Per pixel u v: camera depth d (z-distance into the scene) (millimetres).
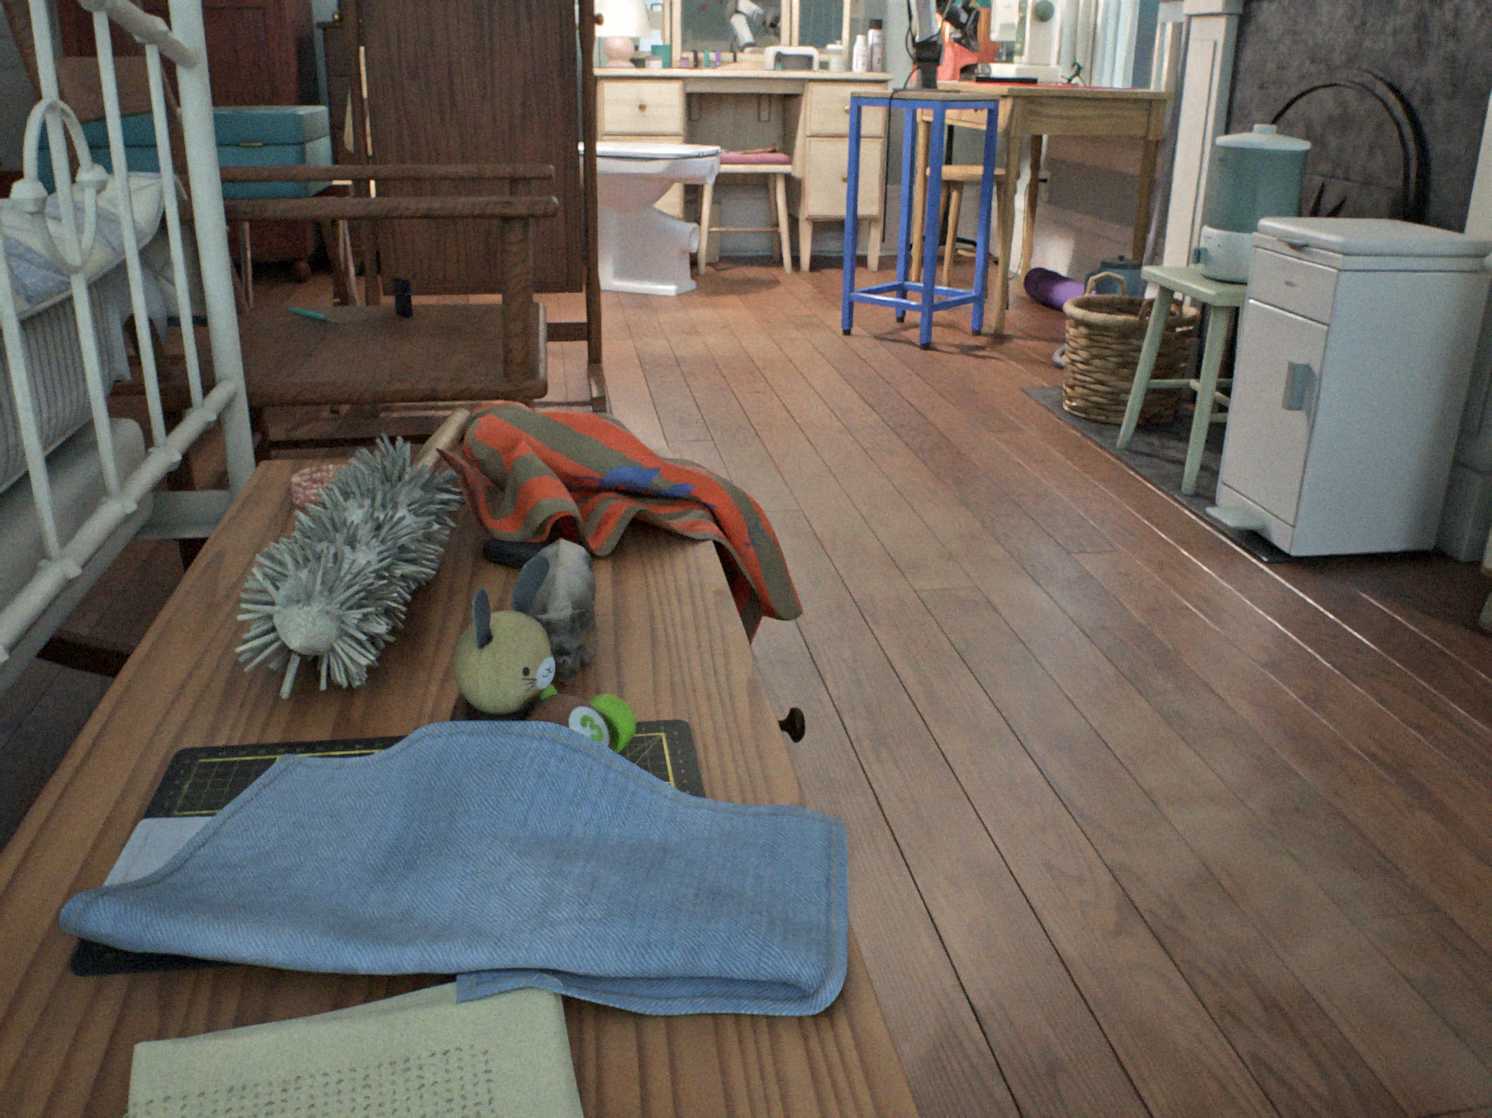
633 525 990
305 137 2730
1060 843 1382
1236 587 2074
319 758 647
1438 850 1373
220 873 552
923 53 3624
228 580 874
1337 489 2123
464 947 487
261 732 679
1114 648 1849
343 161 4639
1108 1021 1122
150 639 784
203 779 629
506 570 900
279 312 1898
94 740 666
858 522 2334
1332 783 1504
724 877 557
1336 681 1758
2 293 825
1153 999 1149
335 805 605
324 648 707
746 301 4433
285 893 536
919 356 3655
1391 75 2378
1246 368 2272
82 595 1192
